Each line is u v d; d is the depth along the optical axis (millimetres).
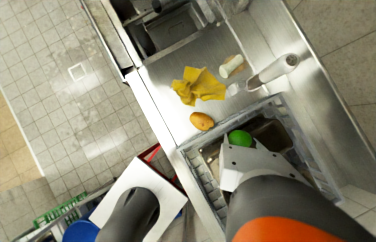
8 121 1480
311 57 423
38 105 1480
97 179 1443
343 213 77
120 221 445
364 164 436
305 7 382
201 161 557
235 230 86
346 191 509
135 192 580
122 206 513
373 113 360
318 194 91
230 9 560
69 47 1494
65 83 1482
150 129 1448
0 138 1476
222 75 556
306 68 455
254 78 470
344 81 384
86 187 1441
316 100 480
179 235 733
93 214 616
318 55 412
